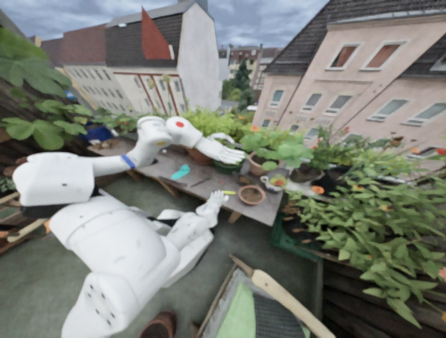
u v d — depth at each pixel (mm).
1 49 738
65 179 190
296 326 593
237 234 1277
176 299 947
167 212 1117
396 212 508
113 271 154
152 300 946
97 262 158
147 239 191
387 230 742
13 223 1209
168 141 376
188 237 393
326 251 1053
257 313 598
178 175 956
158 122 358
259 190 763
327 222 702
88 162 253
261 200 706
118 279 151
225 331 565
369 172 484
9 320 891
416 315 502
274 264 1088
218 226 1341
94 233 177
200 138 408
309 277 1020
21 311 922
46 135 1109
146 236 194
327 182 765
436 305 475
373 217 590
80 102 1433
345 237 622
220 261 1114
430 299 502
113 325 143
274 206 747
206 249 1091
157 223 480
